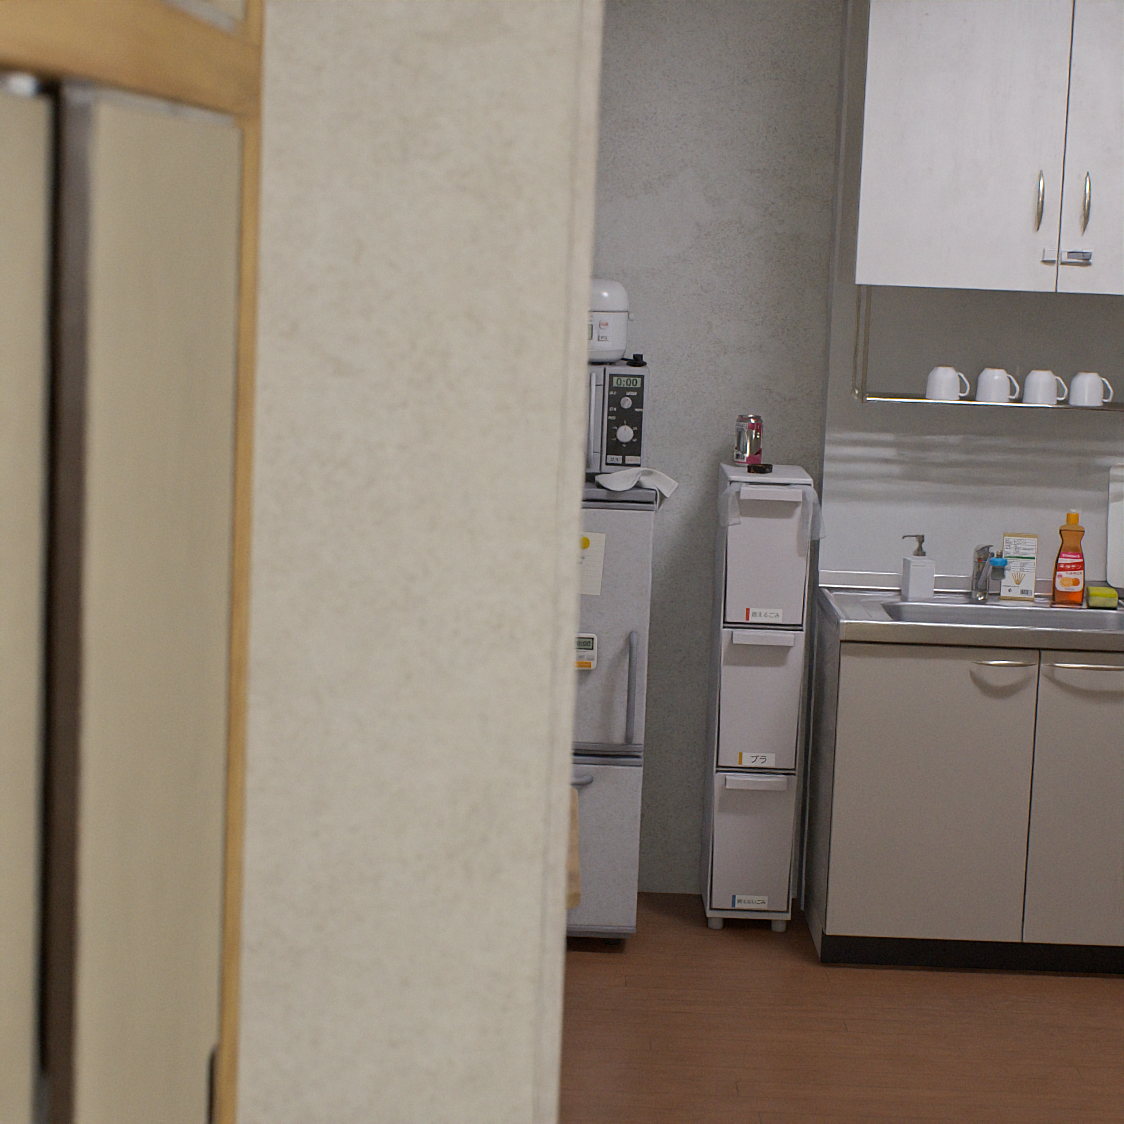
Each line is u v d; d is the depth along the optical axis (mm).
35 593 1805
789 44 6728
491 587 2740
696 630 6915
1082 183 6286
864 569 6774
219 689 2624
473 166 2686
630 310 6811
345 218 2693
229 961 2743
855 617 6311
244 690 2722
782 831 6613
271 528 2732
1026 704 6274
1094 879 6326
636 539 6284
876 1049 5775
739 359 6827
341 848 2774
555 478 2726
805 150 6761
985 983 6298
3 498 1685
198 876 2516
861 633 6237
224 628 2646
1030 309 6691
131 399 1998
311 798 2767
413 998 2794
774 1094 5458
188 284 2286
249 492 2697
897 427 6728
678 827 6980
